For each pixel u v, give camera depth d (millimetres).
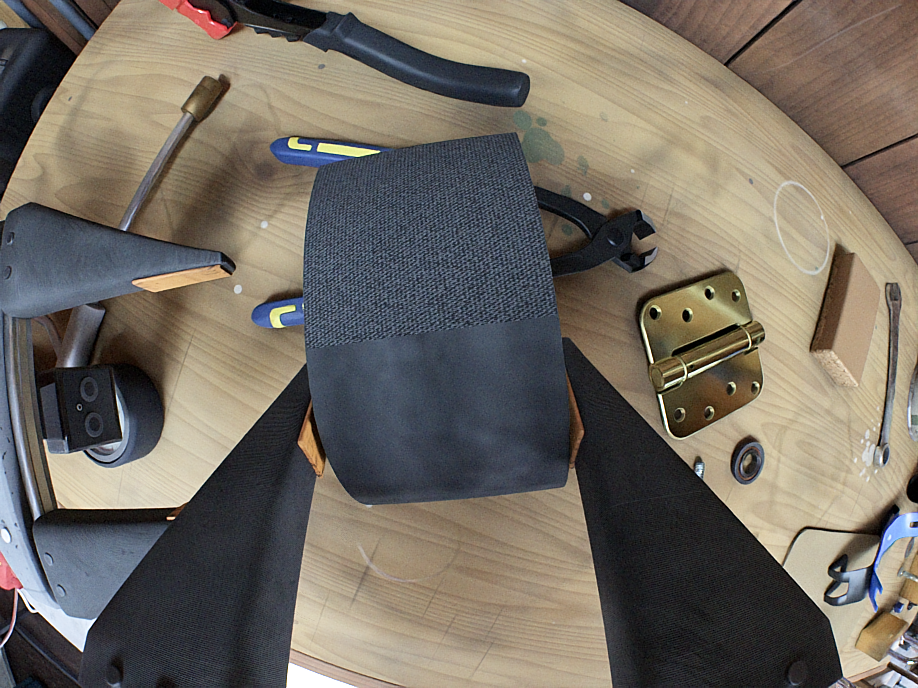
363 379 87
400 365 86
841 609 280
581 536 252
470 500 246
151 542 92
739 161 274
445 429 86
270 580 61
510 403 84
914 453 301
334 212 94
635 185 262
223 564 58
